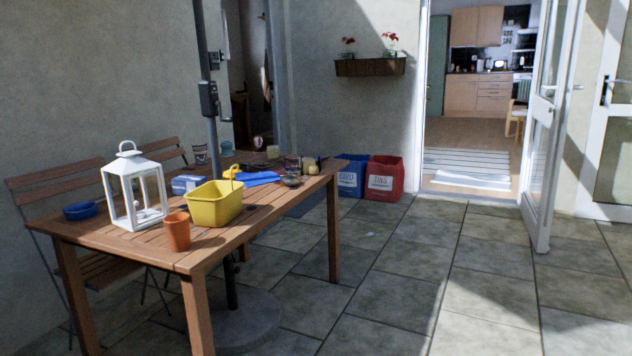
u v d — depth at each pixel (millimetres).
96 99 2002
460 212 3111
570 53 2055
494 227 2820
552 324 1799
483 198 3376
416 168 3560
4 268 1692
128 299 2127
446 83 7634
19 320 1768
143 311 1865
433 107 7952
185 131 2591
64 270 1422
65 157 1886
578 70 2773
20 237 1739
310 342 1747
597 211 2836
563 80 2102
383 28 3304
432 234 2750
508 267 2289
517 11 7249
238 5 6018
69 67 1863
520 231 2740
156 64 2324
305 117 3892
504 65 7317
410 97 3364
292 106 3882
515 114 5596
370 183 3422
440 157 4777
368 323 1857
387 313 1923
